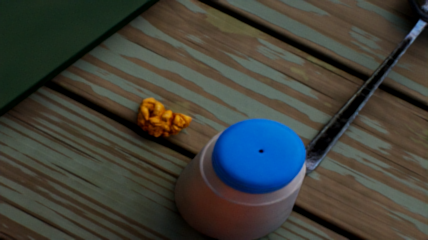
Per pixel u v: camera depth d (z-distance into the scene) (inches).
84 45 20.30
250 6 21.77
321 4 21.93
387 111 21.08
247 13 21.70
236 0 21.80
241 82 21.06
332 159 20.57
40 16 20.47
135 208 19.83
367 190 20.37
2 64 19.99
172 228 19.74
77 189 19.88
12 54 20.10
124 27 21.33
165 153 20.32
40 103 20.51
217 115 20.73
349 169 20.52
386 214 20.21
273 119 20.80
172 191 20.03
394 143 20.82
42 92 20.61
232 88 20.99
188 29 21.43
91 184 19.94
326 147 20.55
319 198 20.22
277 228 19.91
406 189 20.45
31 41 20.24
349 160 20.59
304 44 21.58
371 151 20.71
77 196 19.83
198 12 21.61
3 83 19.84
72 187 19.89
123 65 20.99
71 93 20.75
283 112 20.88
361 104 20.73
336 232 20.08
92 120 20.46
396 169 20.60
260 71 21.20
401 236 20.06
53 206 19.71
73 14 20.55
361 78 21.59
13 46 20.16
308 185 20.31
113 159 20.18
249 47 21.39
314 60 21.40
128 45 21.17
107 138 20.34
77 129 20.36
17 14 20.44
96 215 19.71
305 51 21.74
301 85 21.15
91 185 19.94
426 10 21.92
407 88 21.33
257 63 21.26
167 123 20.15
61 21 20.46
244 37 21.47
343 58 21.47
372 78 20.83
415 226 20.17
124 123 20.81
